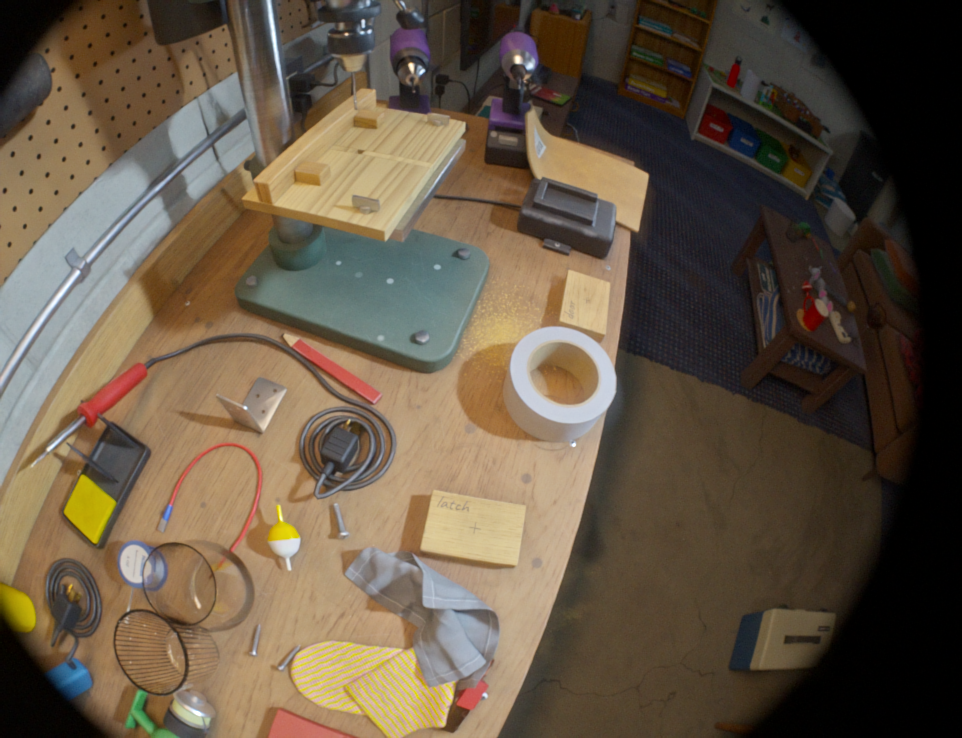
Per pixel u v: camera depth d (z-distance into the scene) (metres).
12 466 0.341
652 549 1.206
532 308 0.561
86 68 0.278
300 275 0.549
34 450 0.369
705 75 2.374
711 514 1.254
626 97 2.989
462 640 0.331
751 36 2.128
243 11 0.278
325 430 0.460
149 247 0.520
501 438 0.466
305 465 0.440
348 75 0.817
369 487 0.435
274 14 0.300
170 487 0.422
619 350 1.618
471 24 1.094
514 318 0.552
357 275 0.549
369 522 0.416
